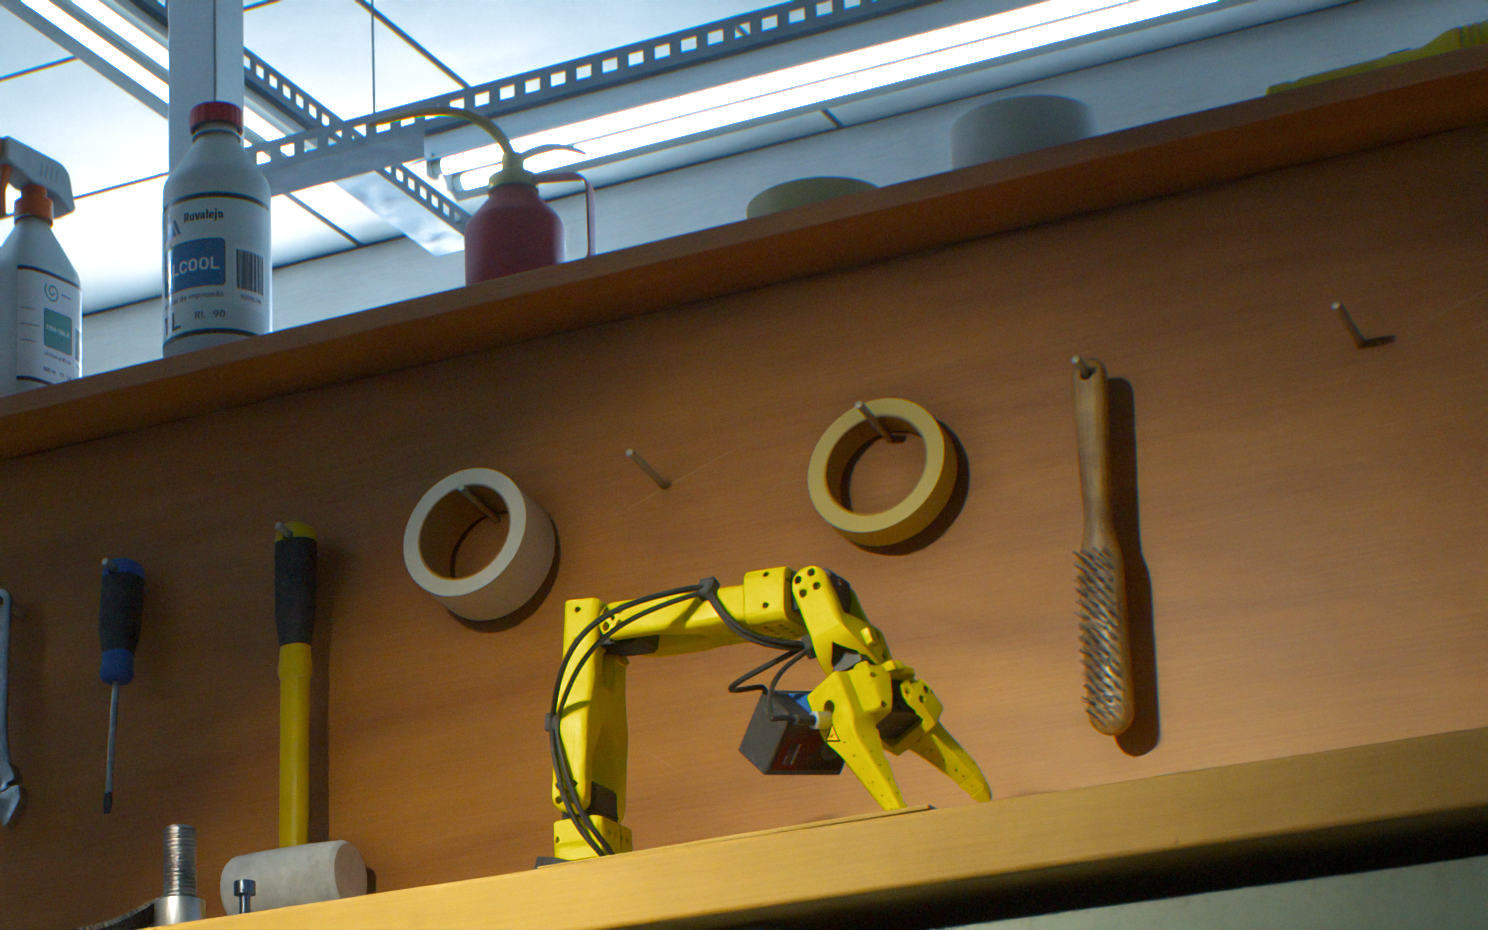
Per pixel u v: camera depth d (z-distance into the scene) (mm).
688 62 6401
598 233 8734
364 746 2877
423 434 2906
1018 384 2658
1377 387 2523
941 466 2637
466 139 6622
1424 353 2511
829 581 2336
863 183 2702
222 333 2959
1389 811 1796
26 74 8147
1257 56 7982
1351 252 2551
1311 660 2509
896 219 2665
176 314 2976
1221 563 2555
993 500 2650
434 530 2838
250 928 2114
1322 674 2503
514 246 2838
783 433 2746
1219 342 2587
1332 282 2554
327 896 2793
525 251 2838
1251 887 1854
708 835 2712
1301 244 2571
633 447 2808
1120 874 1894
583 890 2010
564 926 2012
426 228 7839
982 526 2650
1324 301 2554
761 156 8553
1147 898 1945
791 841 1953
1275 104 2512
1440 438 2494
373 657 2889
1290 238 2576
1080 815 1875
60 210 3148
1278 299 2571
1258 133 2535
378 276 9028
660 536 2781
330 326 2870
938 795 2627
